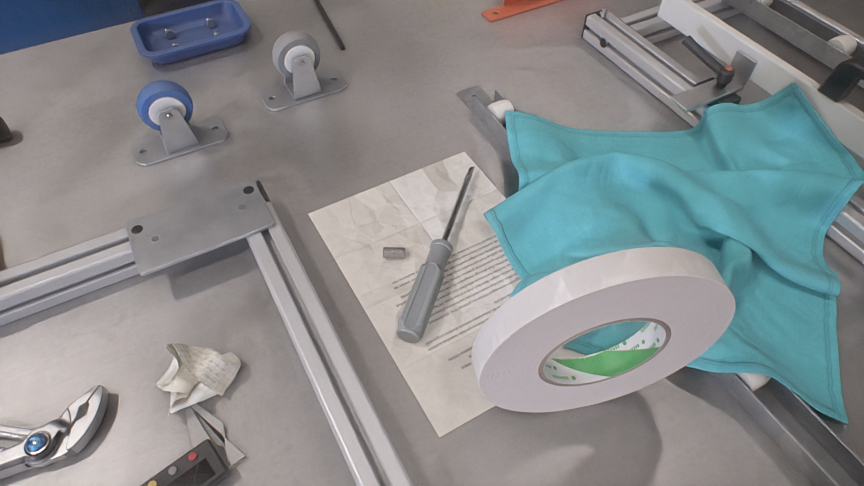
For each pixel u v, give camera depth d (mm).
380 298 479
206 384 413
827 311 472
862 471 381
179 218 488
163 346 452
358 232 523
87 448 404
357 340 456
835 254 510
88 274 467
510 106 595
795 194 515
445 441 407
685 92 575
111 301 478
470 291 484
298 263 465
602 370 393
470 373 438
